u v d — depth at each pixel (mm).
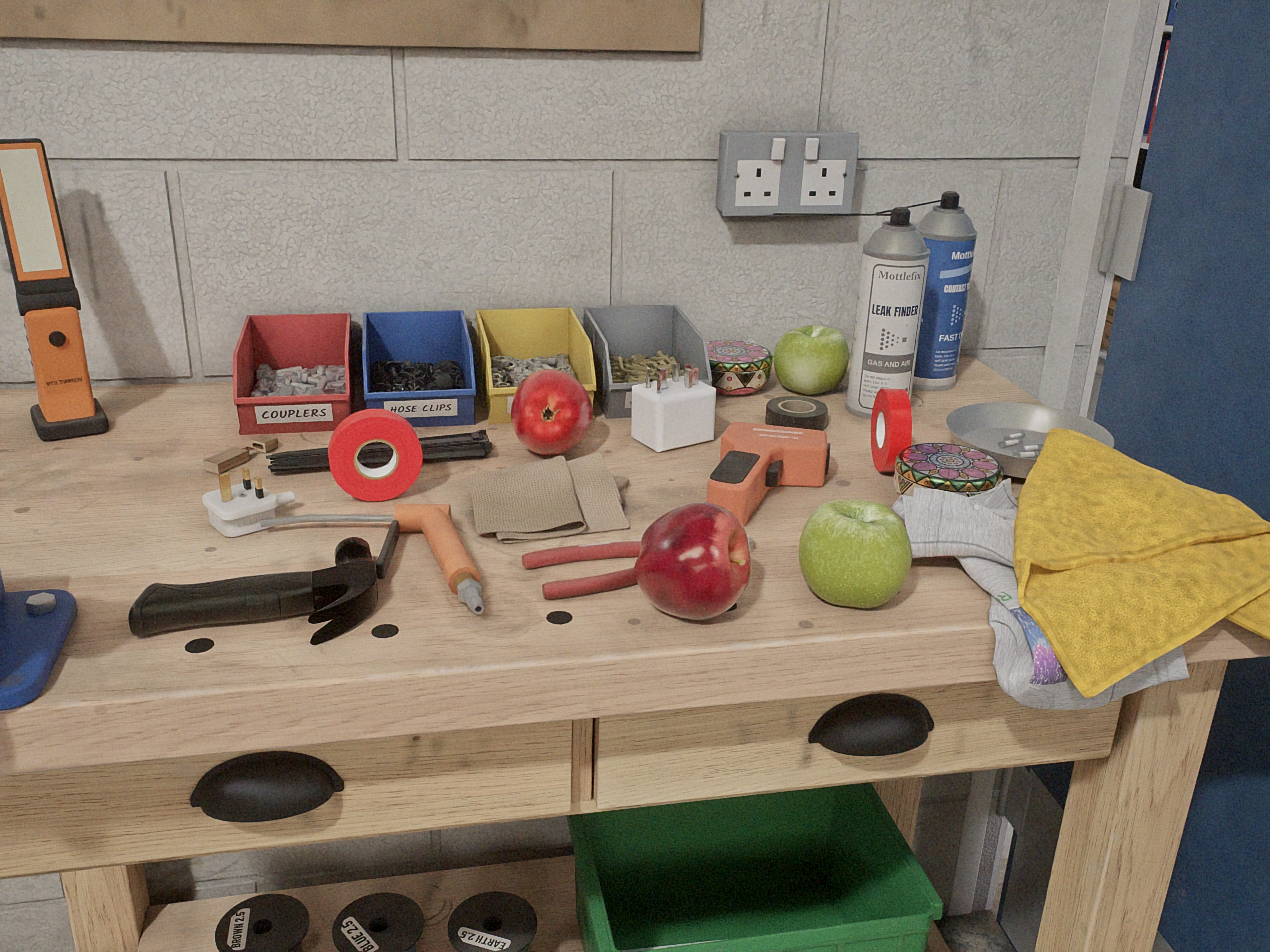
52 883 1468
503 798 883
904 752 943
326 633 788
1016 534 892
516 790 882
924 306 1267
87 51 1114
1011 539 900
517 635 806
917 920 1199
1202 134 1245
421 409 1140
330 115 1178
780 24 1229
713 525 807
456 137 1210
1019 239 1381
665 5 1189
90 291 1199
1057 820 1596
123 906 1378
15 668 728
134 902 1388
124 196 1170
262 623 811
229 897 1466
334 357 1260
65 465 1046
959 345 1294
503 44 1173
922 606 859
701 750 902
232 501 932
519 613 833
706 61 1229
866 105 1281
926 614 848
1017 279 1401
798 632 820
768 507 1008
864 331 1187
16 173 1065
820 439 1047
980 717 944
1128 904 1049
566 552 898
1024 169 1348
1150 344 1347
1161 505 927
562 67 1203
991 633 841
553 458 1022
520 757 871
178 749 748
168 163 1169
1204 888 1300
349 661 770
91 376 1233
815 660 820
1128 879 1037
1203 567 881
